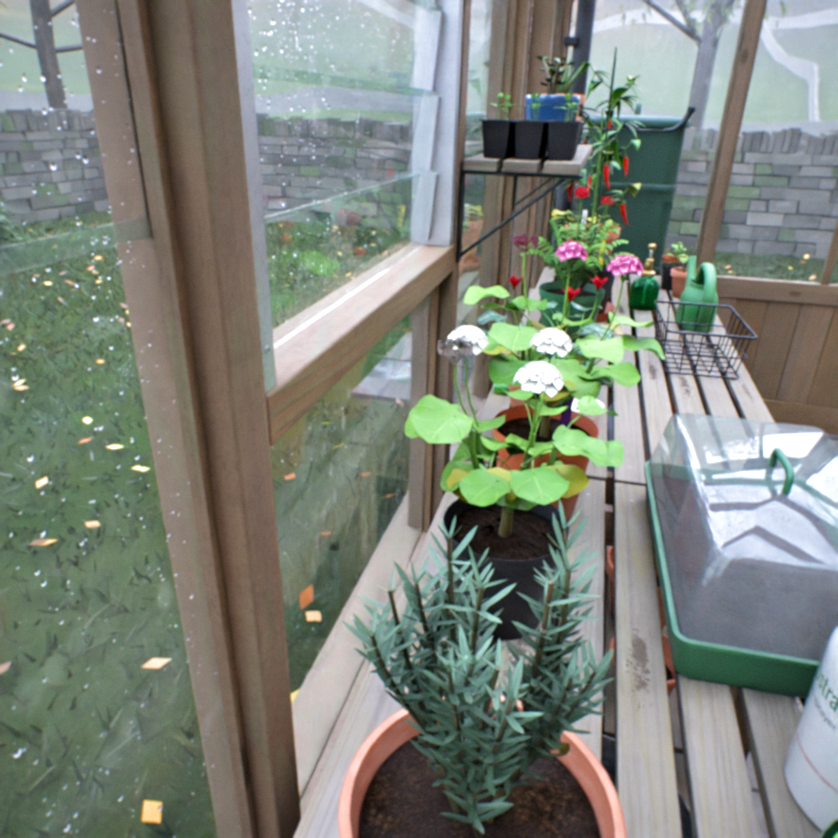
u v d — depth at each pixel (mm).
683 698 623
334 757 558
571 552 828
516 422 916
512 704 276
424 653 342
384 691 623
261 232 418
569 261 848
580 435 594
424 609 335
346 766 550
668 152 2198
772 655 601
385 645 329
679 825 511
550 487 551
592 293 1547
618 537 860
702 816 518
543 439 865
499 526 697
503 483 587
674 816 517
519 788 395
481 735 286
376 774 402
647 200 2274
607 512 950
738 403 1287
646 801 528
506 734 305
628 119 2179
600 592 759
